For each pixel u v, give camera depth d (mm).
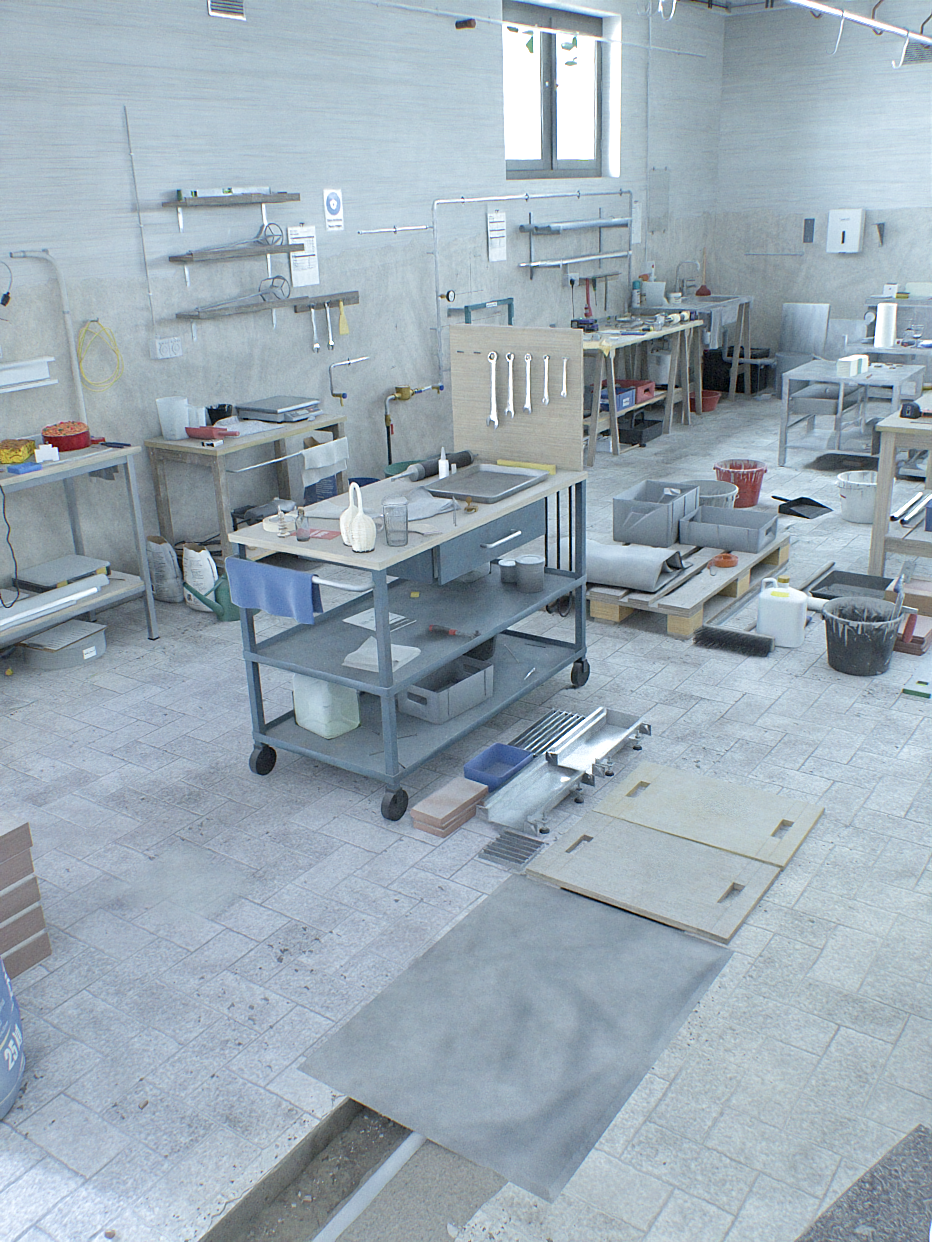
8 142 4554
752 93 9707
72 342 4921
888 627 4248
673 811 3425
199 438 5314
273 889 3152
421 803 3427
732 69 9738
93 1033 2632
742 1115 2331
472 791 3484
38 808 3624
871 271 9611
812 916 2949
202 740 4036
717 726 3992
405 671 3482
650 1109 2355
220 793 3672
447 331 7196
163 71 5100
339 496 3862
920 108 9017
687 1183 2178
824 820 3385
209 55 5293
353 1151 2367
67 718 4250
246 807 3582
